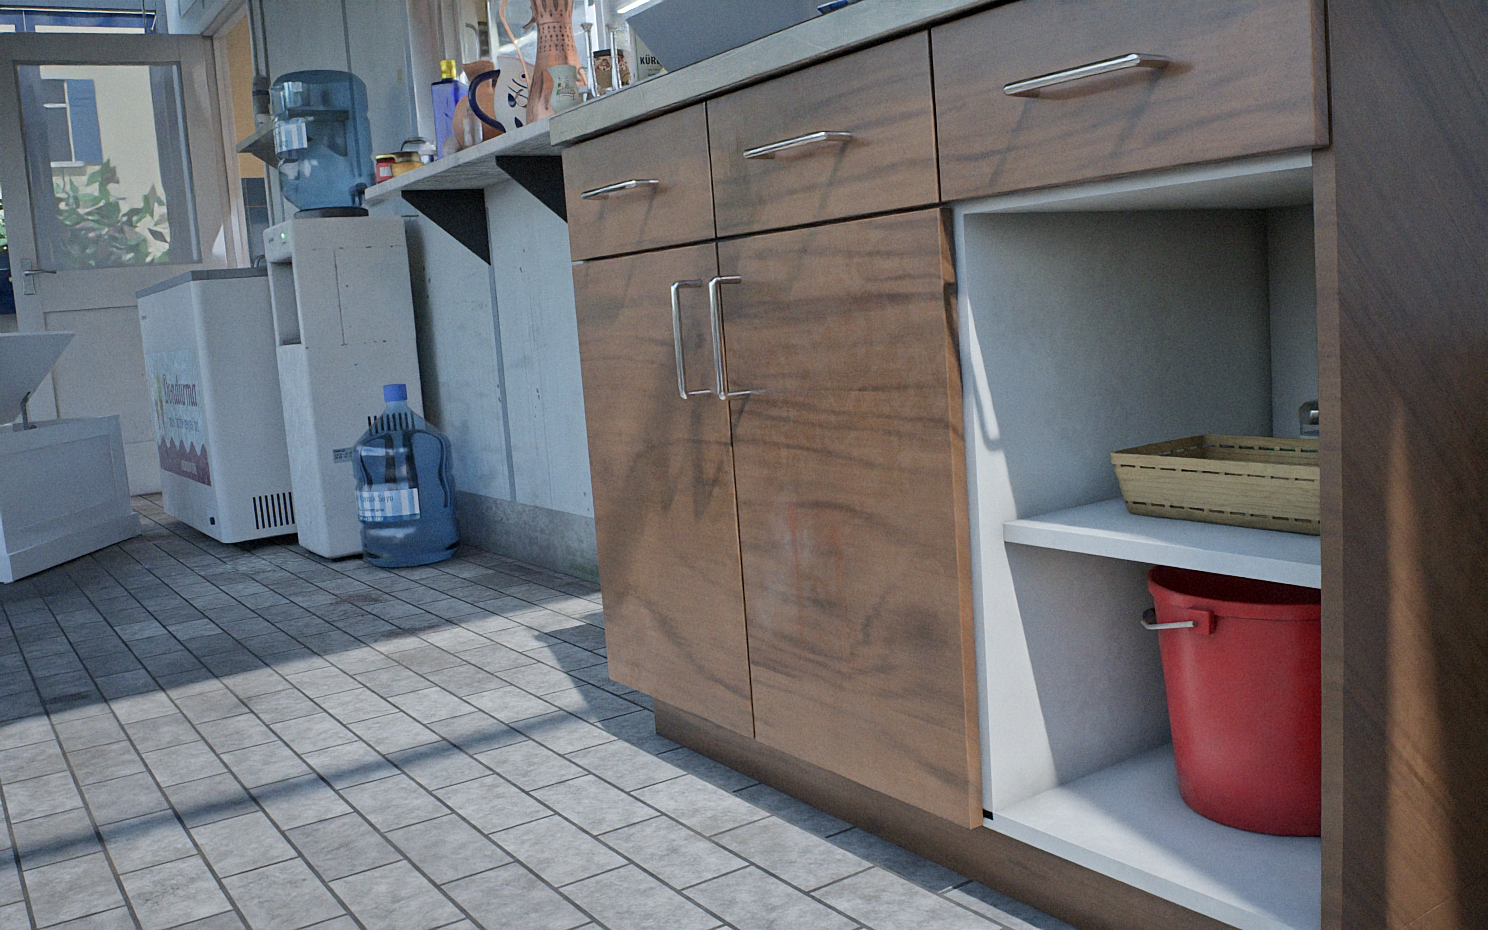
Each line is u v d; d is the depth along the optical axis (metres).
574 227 1.759
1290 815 1.120
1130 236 1.295
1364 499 0.906
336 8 4.078
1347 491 0.892
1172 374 1.348
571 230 1.768
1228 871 1.073
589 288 1.747
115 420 4.325
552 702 2.116
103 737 2.090
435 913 1.372
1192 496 1.140
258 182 6.594
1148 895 1.154
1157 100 0.947
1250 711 1.114
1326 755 0.926
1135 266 1.302
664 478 1.647
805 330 1.353
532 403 3.214
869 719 1.353
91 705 2.290
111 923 1.393
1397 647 0.947
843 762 1.403
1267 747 1.114
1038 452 1.240
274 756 1.936
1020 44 1.051
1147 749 1.368
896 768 1.326
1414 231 0.922
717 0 1.583
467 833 1.587
